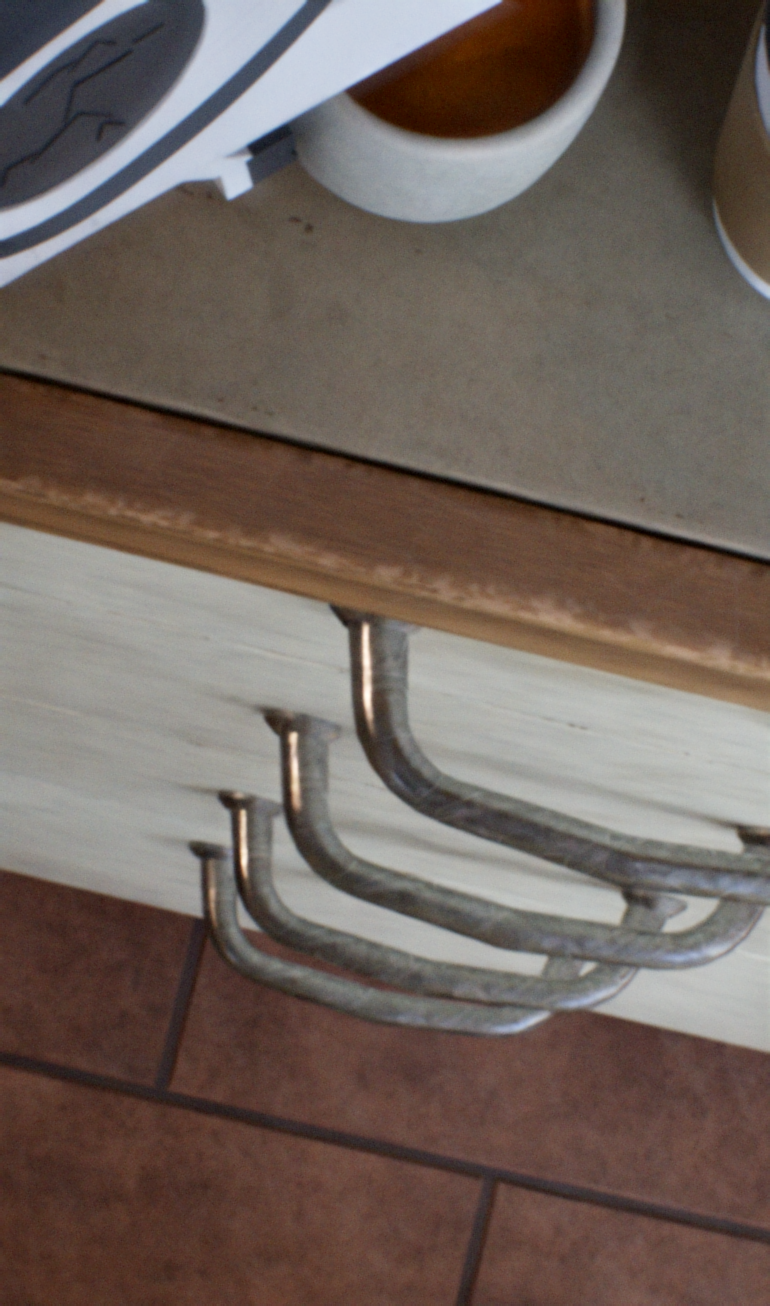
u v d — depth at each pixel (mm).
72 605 809
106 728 976
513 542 618
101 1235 1474
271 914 1036
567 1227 1500
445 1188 1496
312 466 616
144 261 619
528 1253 1496
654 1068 1516
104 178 364
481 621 629
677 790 868
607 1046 1516
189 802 1083
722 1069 1520
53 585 790
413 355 622
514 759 877
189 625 800
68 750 1034
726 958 1160
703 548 629
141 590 773
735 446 627
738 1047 1523
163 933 1499
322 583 628
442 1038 1507
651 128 635
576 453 623
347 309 622
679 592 620
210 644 817
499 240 628
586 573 619
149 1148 1483
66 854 1292
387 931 1300
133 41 339
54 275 616
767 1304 1505
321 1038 1501
